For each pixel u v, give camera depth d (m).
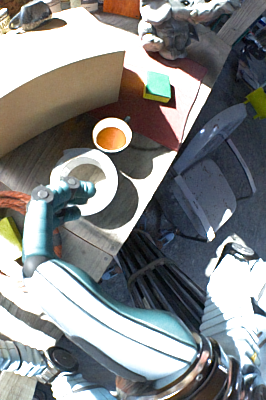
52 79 0.149
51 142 0.269
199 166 0.973
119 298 1.301
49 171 0.270
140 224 1.087
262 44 2.000
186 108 0.310
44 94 0.169
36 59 0.126
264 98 1.205
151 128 0.297
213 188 0.973
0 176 0.252
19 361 0.139
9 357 0.131
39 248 0.056
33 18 0.093
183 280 0.452
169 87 0.280
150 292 0.467
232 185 1.480
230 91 1.514
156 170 0.301
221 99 1.477
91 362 1.253
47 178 0.270
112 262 1.289
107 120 0.238
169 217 1.362
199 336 0.057
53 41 0.127
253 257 0.236
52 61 0.130
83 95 0.217
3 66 0.117
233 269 0.197
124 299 1.308
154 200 1.339
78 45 0.134
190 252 1.402
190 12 0.136
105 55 0.144
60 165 0.231
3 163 0.252
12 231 0.237
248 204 1.528
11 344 0.163
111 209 0.289
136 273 0.599
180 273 0.503
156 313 0.056
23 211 0.241
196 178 0.967
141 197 0.297
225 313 0.117
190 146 0.549
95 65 0.158
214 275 0.217
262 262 0.240
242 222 1.513
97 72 0.175
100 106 0.275
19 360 0.141
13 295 0.255
